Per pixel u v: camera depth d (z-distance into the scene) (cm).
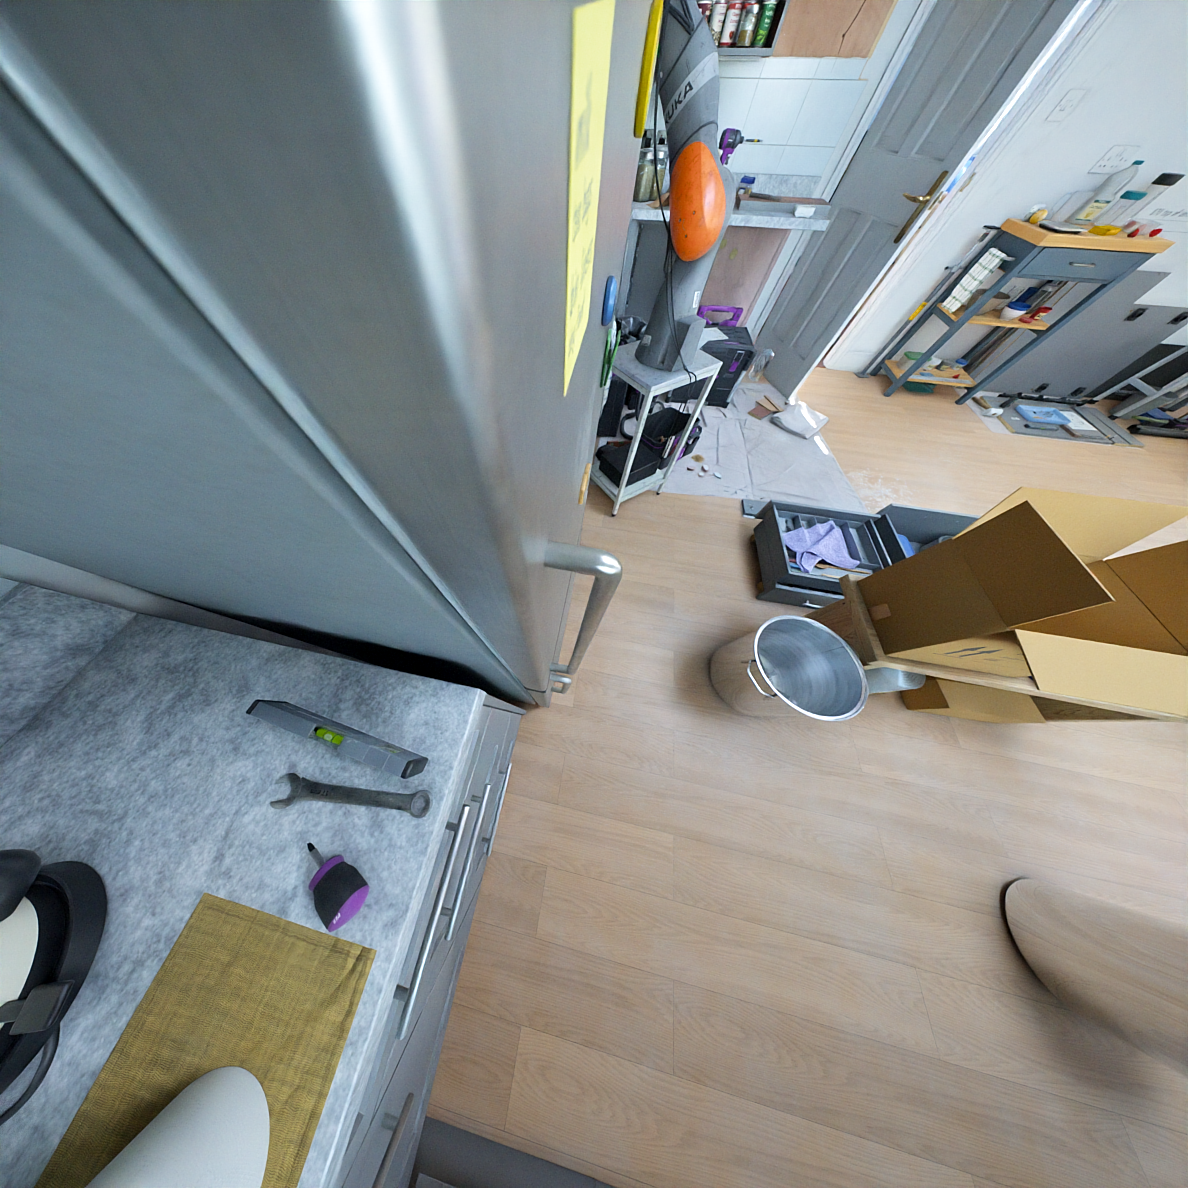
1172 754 113.3
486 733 52.3
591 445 48.1
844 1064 76.8
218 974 24.9
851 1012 81.1
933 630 75.7
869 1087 75.1
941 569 76.2
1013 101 242.6
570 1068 76.1
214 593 30.0
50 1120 21.4
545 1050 77.5
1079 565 54.3
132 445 8.5
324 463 8.5
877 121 161.5
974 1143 71.3
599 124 9.4
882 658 85.7
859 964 85.6
